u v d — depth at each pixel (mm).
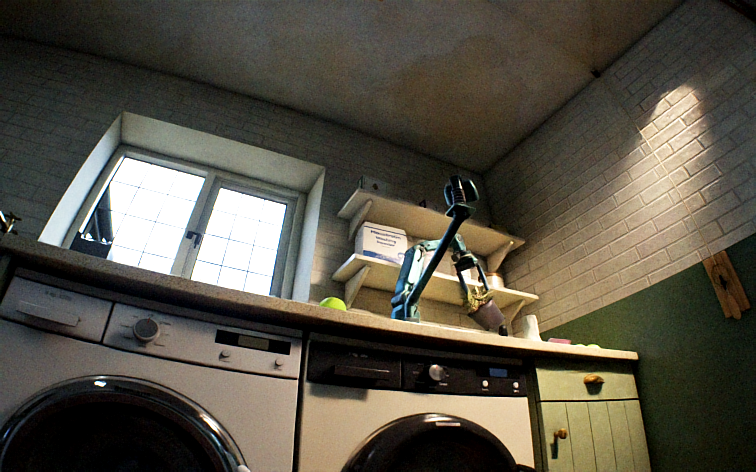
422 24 1673
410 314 1158
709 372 1030
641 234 1446
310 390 780
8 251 603
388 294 1722
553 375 1088
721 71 1221
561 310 1701
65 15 1455
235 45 1745
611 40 1668
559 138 2033
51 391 514
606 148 1723
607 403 1126
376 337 936
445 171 2432
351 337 937
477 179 2548
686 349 1134
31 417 470
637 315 1356
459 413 899
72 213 1428
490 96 2037
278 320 845
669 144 1413
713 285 1106
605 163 1709
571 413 1036
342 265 1560
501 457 824
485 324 1458
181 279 739
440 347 1011
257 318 838
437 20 1652
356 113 2156
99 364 614
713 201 1193
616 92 1732
